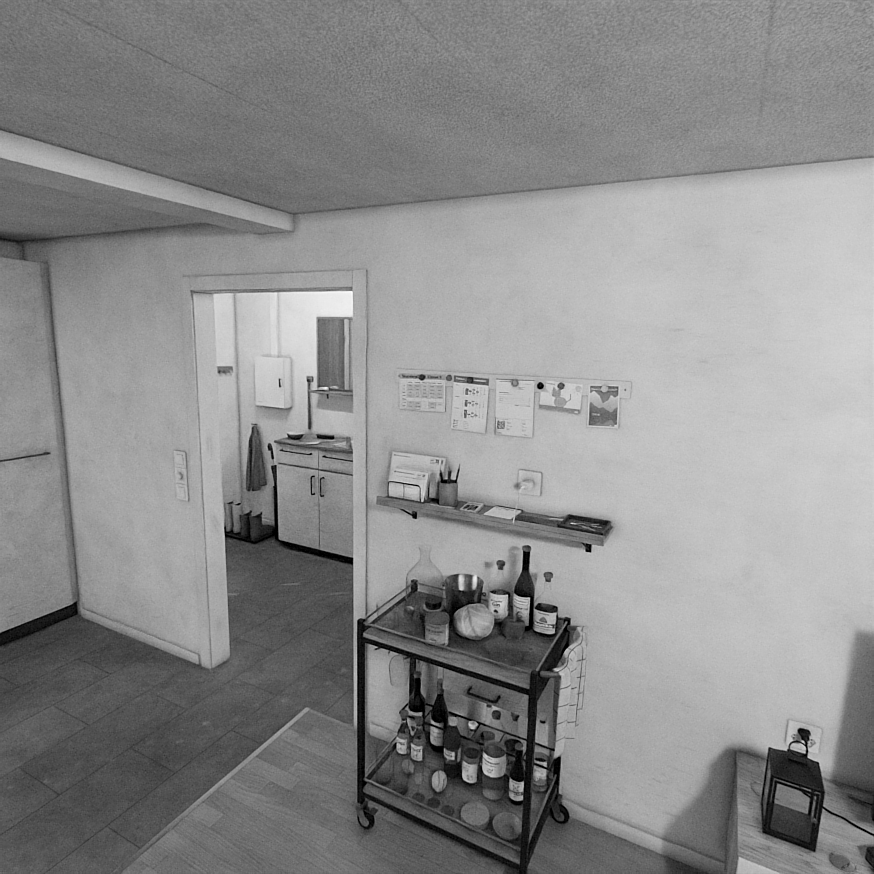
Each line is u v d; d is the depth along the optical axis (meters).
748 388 1.722
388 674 2.543
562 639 1.987
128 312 3.010
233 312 5.229
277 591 4.069
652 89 1.131
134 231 2.895
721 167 1.624
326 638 3.458
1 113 1.340
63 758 2.446
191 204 1.968
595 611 2.050
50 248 3.245
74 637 3.403
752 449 1.741
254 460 5.269
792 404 1.675
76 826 2.115
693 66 1.032
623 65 1.035
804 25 0.891
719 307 1.726
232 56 1.035
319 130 1.403
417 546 2.369
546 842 2.094
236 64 1.066
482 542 2.224
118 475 3.260
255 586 4.140
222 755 2.485
